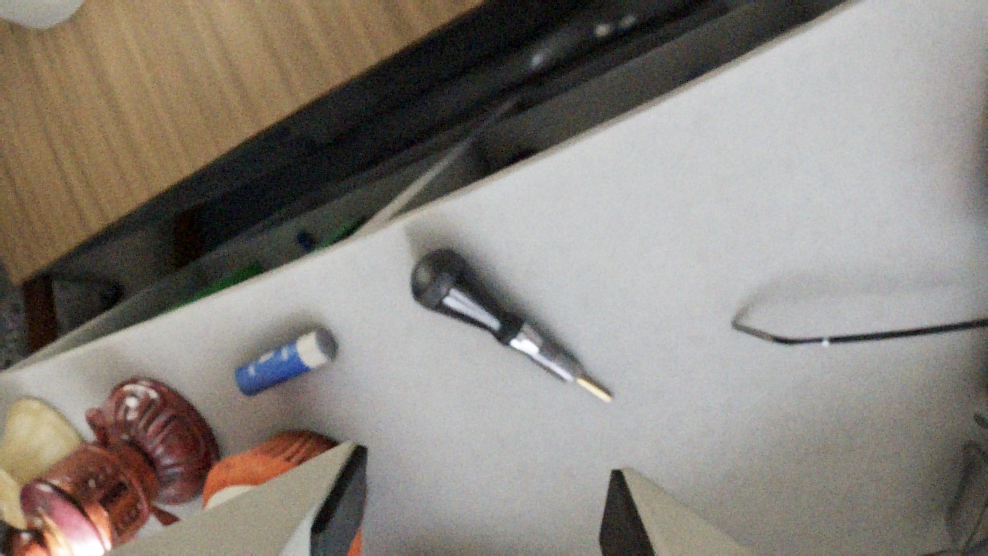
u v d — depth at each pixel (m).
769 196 0.242
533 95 0.845
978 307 0.225
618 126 0.251
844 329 0.239
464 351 0.271
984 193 0.222
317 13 0.414
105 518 0.224
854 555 0.243
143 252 0.908
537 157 0.266
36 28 0.459
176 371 0.301
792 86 0.237
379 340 0.278
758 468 0.250
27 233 0.481
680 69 0.526
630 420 0.260
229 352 0.293
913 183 0.229
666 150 0.249
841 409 0.241
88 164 0.460
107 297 0.881
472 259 0.267
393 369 0.278
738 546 0.070
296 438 0.278
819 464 0.245
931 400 0.232
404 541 0.286
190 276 0.608
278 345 0.288
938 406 0.231
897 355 0.235
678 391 0.255
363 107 1.090
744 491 0.252
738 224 0.245
